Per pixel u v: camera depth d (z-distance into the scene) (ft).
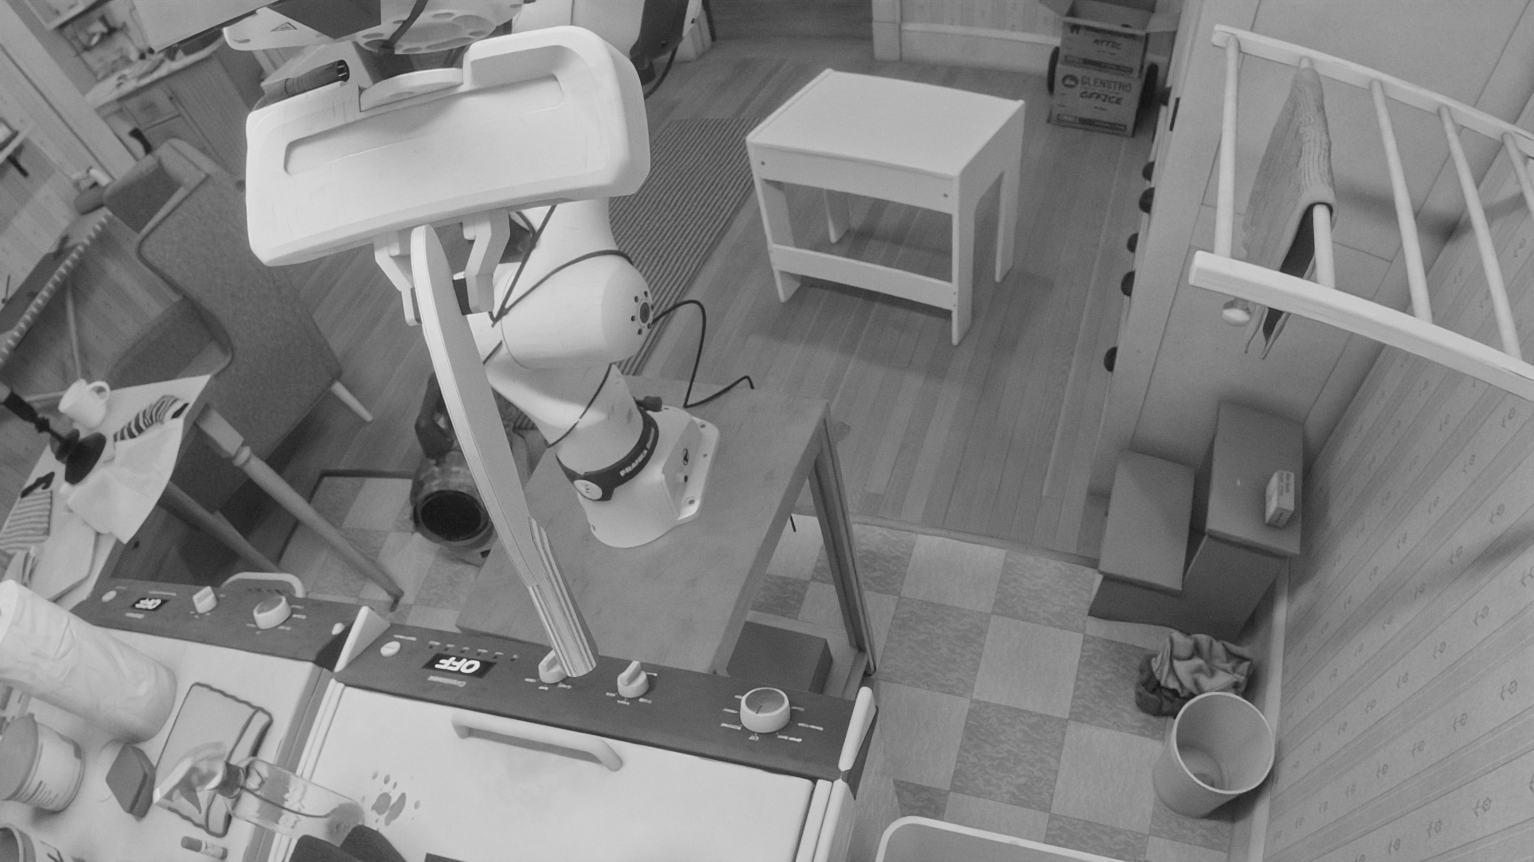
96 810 2.420
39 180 3.575
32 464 5.054
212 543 6.249
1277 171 2.137
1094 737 5.904
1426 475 3.447
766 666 5.089
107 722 2.251
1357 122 2.762
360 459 6.445
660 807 2.474
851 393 6.580
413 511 5.096
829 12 8.546
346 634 2.730
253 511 6.328
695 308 6.839
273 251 0.741
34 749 2.137
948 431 6.496
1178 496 5.538
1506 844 2.466
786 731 2.610
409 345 6.805
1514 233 2.555
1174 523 5.483
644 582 3.014
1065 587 6.173
